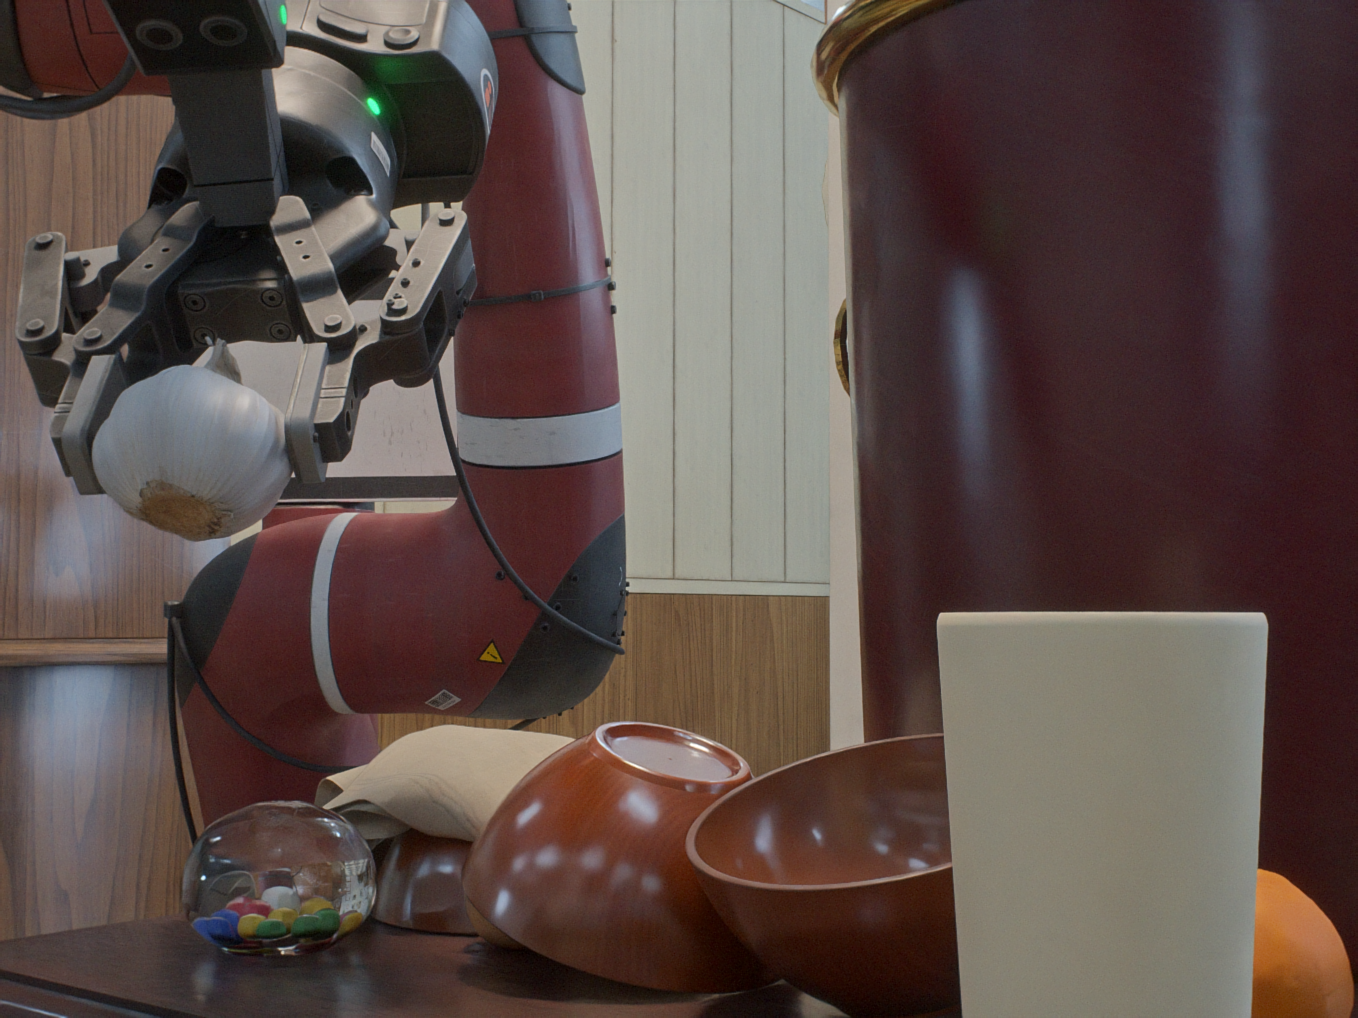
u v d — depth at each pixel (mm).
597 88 2595
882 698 678
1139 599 588
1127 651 372
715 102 2818
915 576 652
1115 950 372
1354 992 561
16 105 702
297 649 1131
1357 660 576
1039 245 608
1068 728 375
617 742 599
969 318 627
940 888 473
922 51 646
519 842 568
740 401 2841
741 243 2859
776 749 2883
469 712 1152
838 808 584
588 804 564
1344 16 581
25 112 774
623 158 2635
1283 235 579
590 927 547
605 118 2606
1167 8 589
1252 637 384
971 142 627
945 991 498
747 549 2841
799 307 2981
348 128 556
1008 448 615
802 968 497
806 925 483
